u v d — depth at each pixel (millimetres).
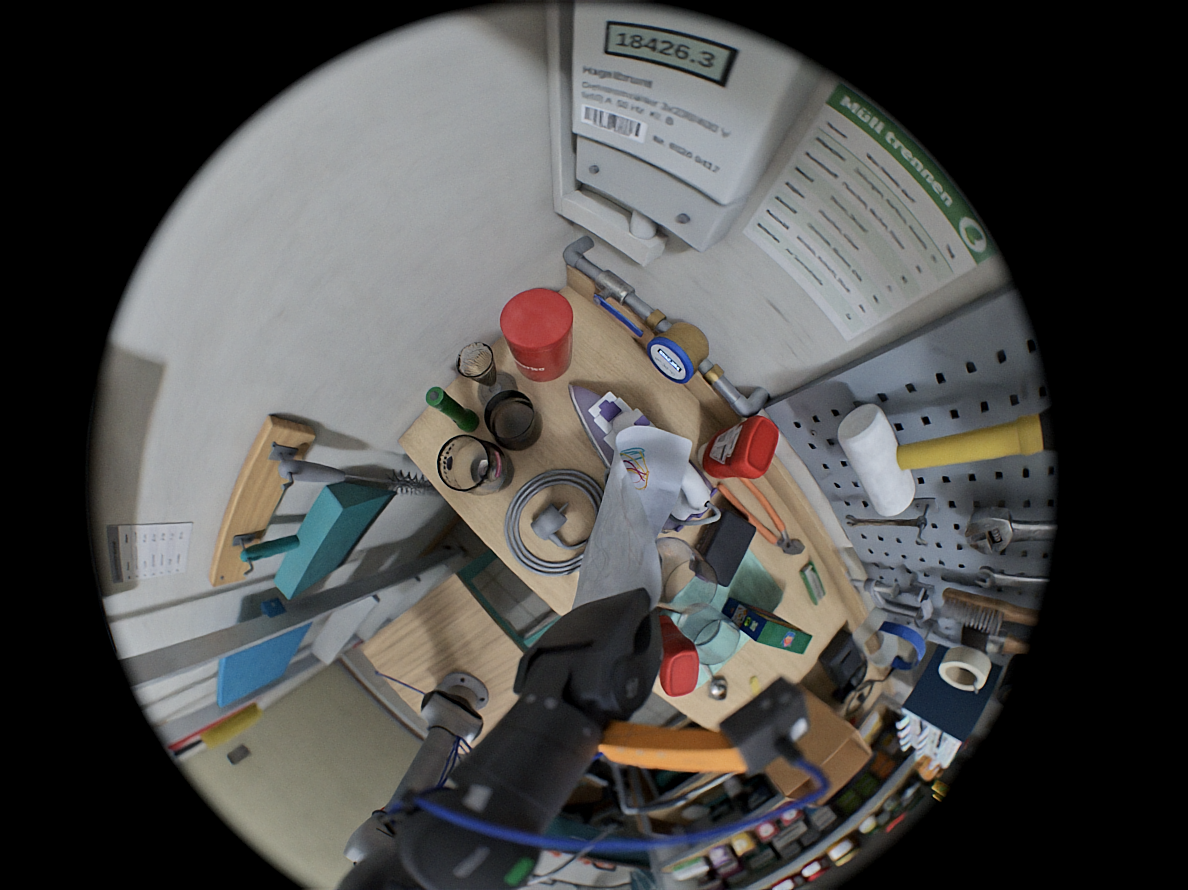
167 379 67
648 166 160
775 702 96
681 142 113
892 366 150
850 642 441
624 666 177
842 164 59
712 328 358
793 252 171
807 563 500
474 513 498
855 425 189
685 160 128
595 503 494
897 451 158
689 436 507
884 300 124
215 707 173
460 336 424
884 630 269
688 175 141
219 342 108
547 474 495
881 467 170
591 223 292
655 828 756
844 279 147
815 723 350
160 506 95
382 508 551
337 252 158
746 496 504
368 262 196
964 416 92
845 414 243
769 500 504
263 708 591
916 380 131
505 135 154
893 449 160
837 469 310
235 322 113
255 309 125
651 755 120
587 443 504
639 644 217
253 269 97
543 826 85
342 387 298
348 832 379
